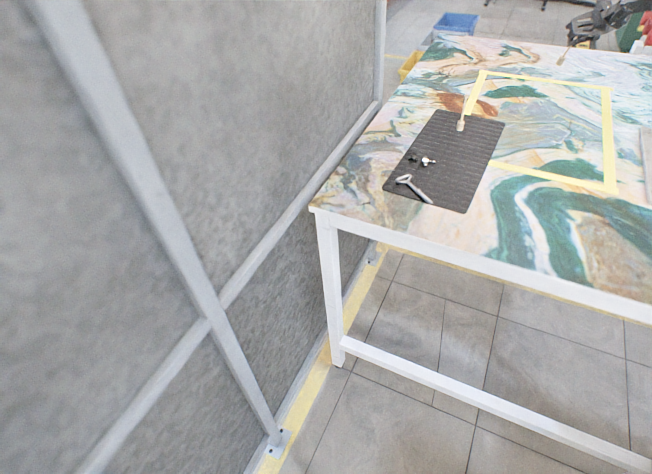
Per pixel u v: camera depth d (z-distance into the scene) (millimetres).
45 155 420
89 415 576
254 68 704
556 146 1068
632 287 733
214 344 839
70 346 513
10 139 386
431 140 1113
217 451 997
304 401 1492
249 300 929
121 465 672
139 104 508
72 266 484
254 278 921
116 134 468
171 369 693
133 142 492
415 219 892
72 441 560
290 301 1165
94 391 572
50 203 439
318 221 985
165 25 511
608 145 1059
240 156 738
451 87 1344
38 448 512
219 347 850
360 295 1827
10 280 422
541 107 1219
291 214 963
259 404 1115
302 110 909
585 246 810
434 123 1178
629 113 1169
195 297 704
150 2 483
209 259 739
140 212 558
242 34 651
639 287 733
